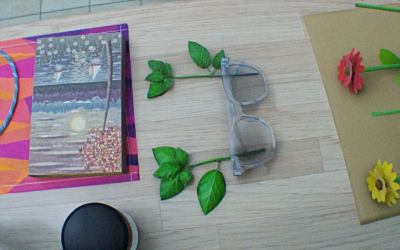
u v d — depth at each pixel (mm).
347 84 475
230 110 491
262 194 464
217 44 514
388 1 534
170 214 458
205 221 456
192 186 466
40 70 480
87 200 462
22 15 1551
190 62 508
